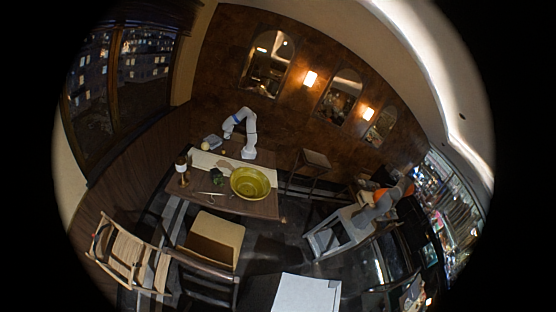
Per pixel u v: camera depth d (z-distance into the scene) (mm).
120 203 592
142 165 932
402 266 1329
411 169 2797
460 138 700
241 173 1089
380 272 1261
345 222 1110
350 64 1408
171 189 787
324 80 1599
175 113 1375
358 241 941
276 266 1211
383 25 435
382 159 2502
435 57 342
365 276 1212
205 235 866
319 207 2218
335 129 2059
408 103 1544
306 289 489
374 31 585
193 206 1432
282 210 1921
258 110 1859
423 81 646
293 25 1150
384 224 2354
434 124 1151
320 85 1645
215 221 1003
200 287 733
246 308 543
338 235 1823
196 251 732
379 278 1155
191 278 769
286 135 2115
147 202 1060
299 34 1226
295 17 1028
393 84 1389
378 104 1756
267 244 1418
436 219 1341
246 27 1152
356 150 2326
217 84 1593
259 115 1905
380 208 924
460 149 744
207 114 1846
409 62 605
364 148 2302
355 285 1082
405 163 2650
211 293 726
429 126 1436
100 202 349
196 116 1848
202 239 828
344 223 1119
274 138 2142
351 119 1946
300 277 551
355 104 1768
